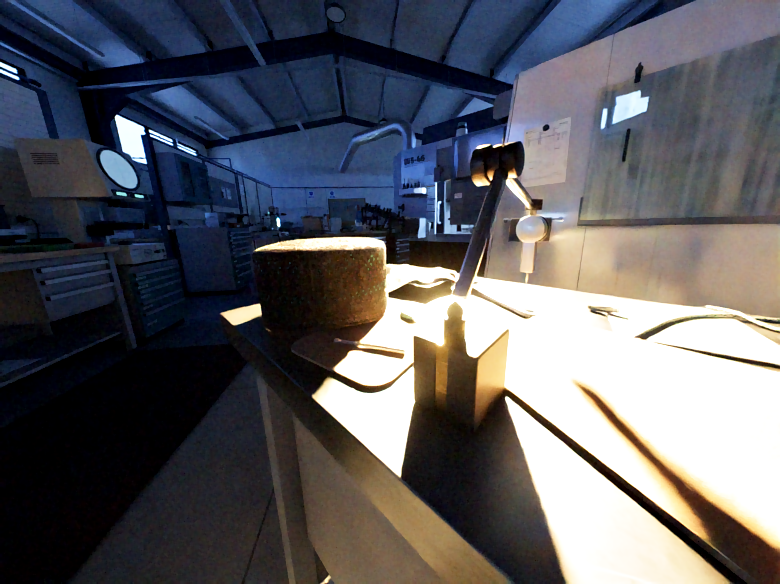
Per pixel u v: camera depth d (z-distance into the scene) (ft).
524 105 4.300
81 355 6.676
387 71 20.231
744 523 0.347
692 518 0.355
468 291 0.550
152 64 16.237
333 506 1.237
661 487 0.397
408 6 14.933
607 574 0.311
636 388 0.610
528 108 4.268
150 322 7.251
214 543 2.620
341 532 1.224
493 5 13.958
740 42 2.785
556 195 4.206
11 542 2.616
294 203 31.397
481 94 18.368
